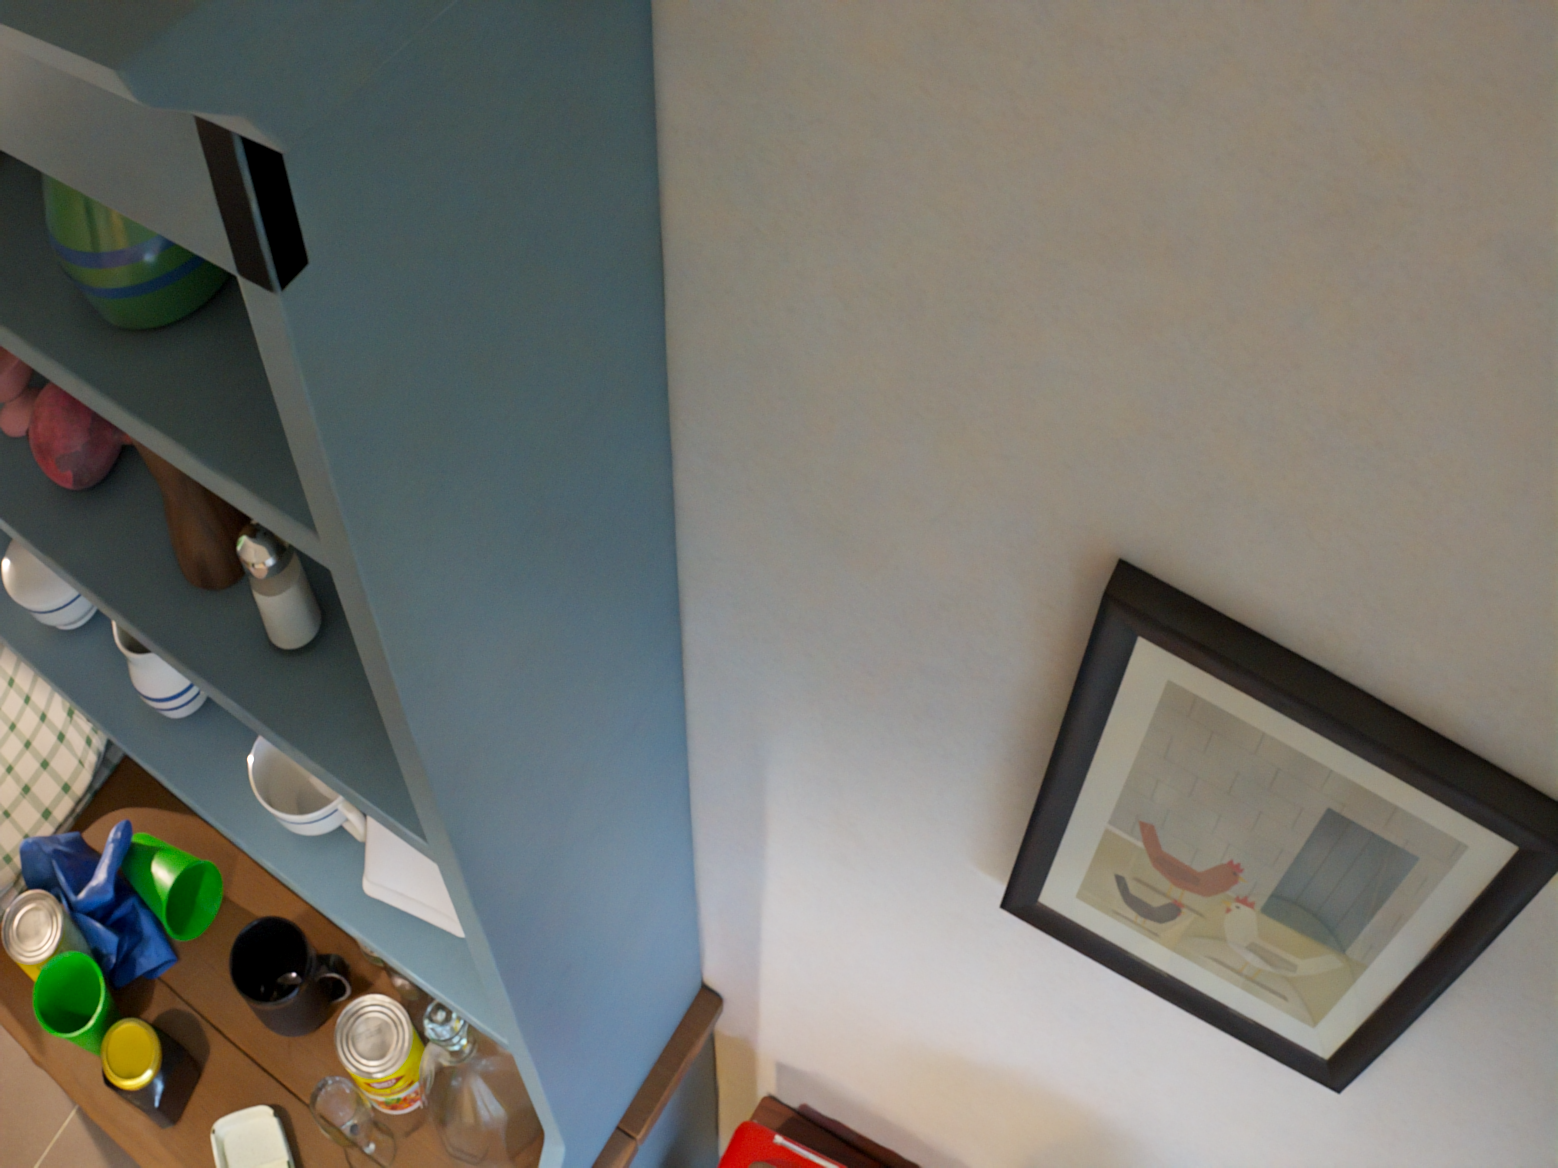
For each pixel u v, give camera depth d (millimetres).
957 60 520
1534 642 536
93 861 1406
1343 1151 919
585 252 615
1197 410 569
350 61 382
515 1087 1323
